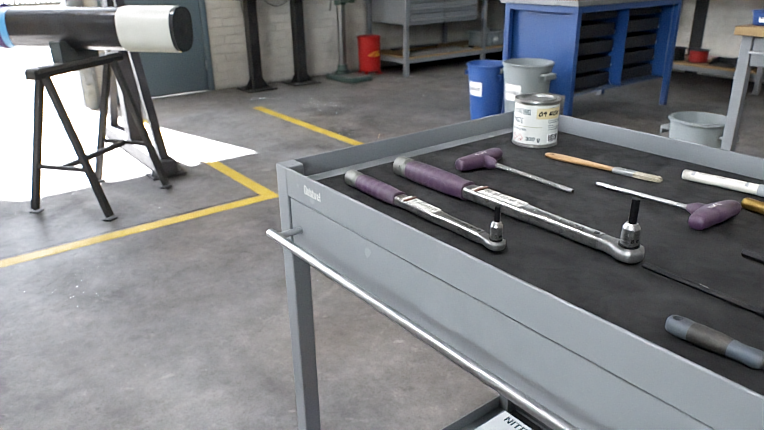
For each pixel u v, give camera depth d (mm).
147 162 3791
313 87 6197
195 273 2515
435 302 666
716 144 2989
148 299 2325
